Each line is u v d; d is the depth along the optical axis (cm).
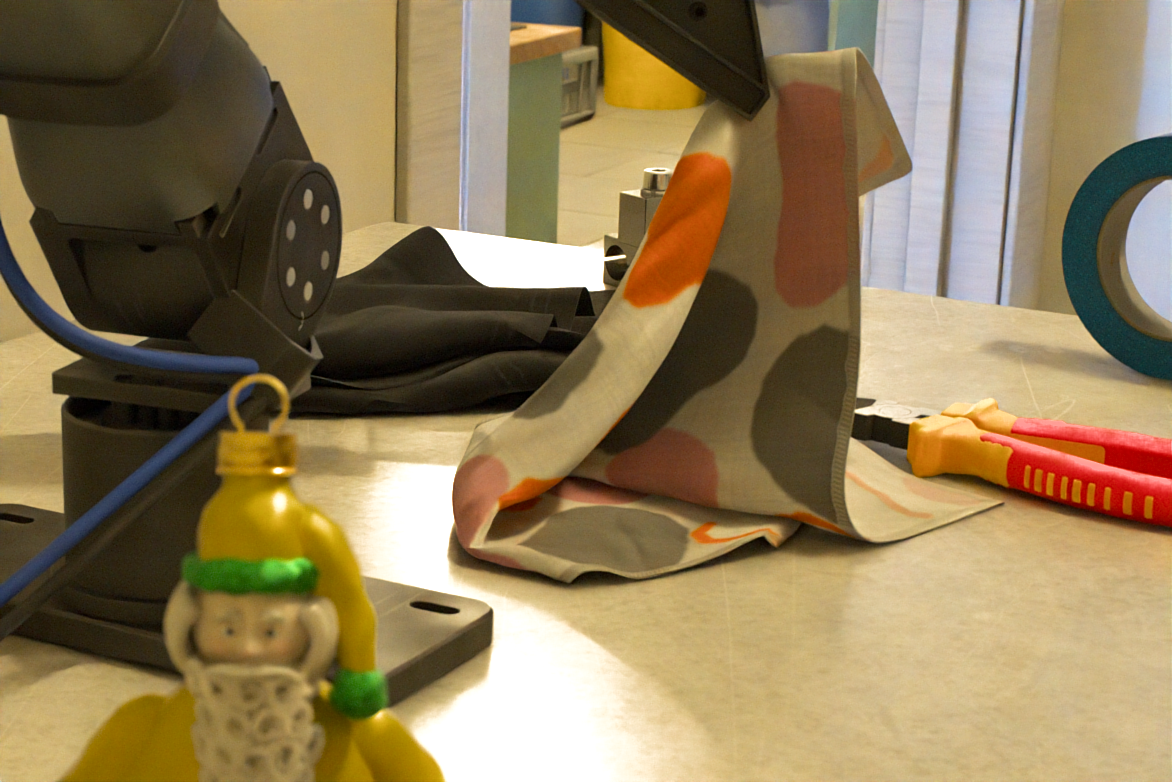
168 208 73.7
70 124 72.2
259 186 76.5
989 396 103.8
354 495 92.9
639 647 78.9
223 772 43.7
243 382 44.1
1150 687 75.5
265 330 75.2
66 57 70.4
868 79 89.2
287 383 75.3
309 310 78.6
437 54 155.7
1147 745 71.6
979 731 72.6
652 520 89.6
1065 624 80.2
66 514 79.8
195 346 102.5
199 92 72.7
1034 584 83.6
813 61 87.7
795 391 87.9
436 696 75.4
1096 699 74.7
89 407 81.4
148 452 76.9
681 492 90.1
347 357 103.4
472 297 111.5
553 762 71.0
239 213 75.8
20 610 73.3
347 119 151.4
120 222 75.0
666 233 88.6
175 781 44.2
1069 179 243.8
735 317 91.3
